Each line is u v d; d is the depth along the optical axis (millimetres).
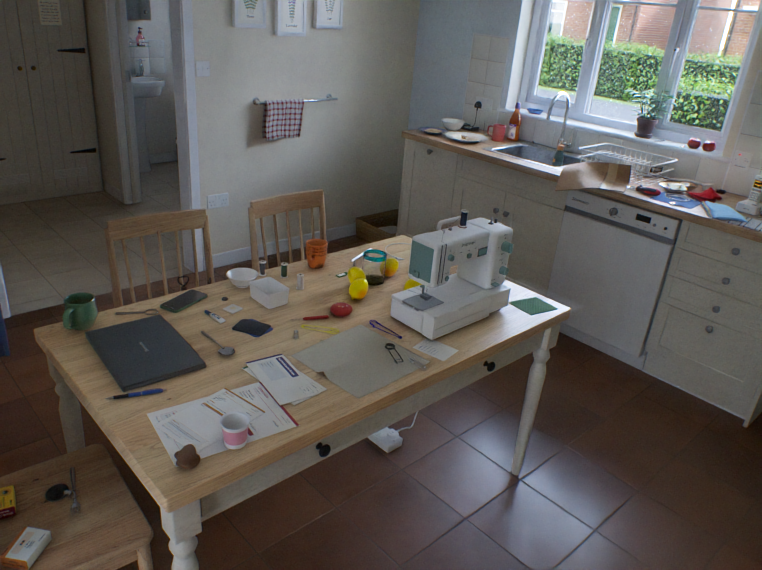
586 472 2541
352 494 2330
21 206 4853
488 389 3038
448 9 4284
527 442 2423
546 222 3464
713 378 2970
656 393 3119
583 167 3281
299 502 2273
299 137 4055
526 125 4041
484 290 2067
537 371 2277
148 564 1555
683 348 3054
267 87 3872
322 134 4294
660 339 3131
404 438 2651
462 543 2158
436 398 1873
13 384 2778
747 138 3115
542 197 3436
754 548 2233
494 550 2140
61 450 2420
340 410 1554
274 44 3797
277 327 1909
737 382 2891
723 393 3016
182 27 3375
